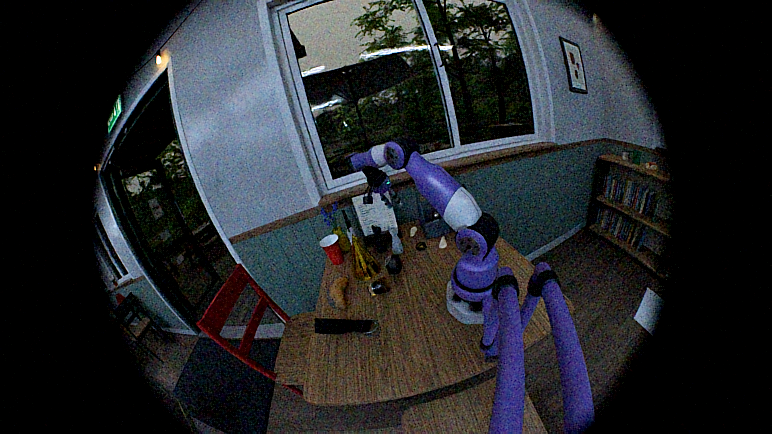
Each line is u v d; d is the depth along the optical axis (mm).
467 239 309
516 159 882
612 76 521
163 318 1085
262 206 812
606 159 819
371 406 691
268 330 1289
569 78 662
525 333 289
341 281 578
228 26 394
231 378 821
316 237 916
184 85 457
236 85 553
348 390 288
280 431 526
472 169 876
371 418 625
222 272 2487
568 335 68
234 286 609
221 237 831
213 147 644
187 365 825
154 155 1291
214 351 1043
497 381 69
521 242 1154
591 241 1096
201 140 612
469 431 277
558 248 1238
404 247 722
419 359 328
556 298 100
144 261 835
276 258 935
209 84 508
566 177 990
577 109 776
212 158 664
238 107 601
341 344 402
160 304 989
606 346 417
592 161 973
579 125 829
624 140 679
